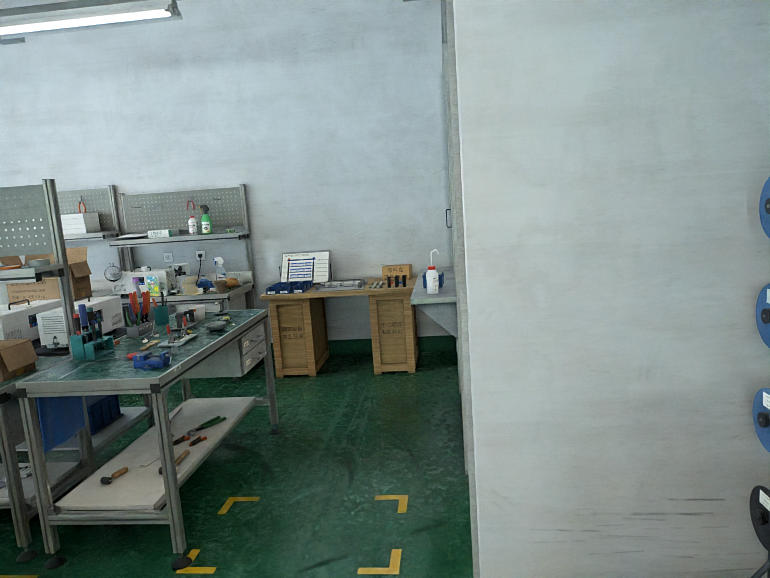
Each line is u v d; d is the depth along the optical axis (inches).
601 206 61.68
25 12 140.83
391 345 187.80
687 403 64.15
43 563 97.20
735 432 64.13
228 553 96.28
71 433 105.52
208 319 133.54
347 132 202.14
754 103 58.50
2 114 214.17
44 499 94.18
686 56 58.44
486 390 66.31
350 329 213.75
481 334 65.30
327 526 102.24
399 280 197.89
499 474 67.81
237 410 135.49
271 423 145.52
